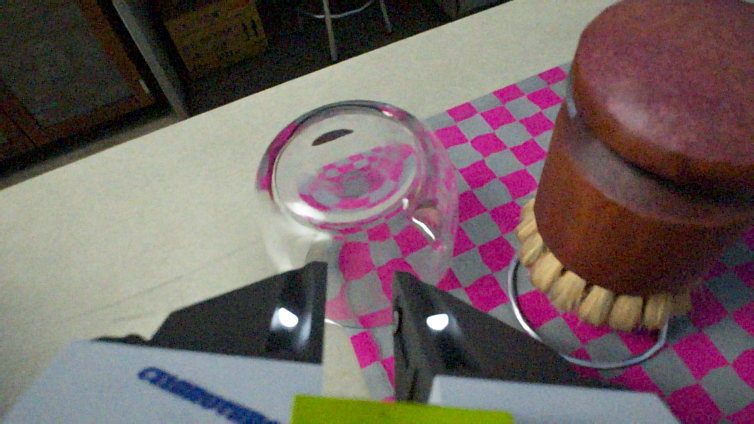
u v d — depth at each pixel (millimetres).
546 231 163
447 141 274
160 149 301
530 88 291
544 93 287
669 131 105
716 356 189
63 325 236
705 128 103
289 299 121
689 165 104
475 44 323
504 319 210
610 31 122
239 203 268
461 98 295
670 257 134
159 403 71
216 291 237
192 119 314
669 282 147
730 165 101
